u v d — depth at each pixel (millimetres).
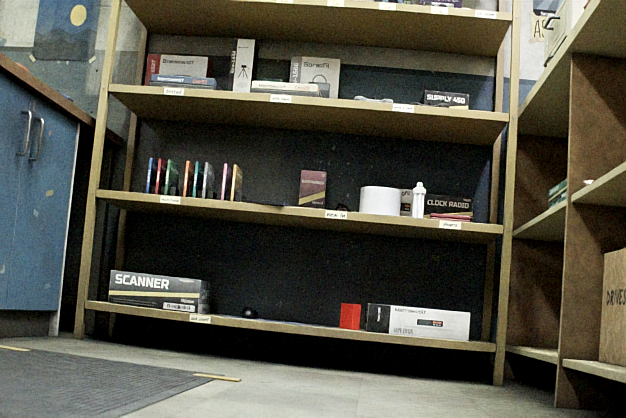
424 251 3042
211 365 2329
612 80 2058
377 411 1627
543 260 2972
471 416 1670
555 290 2954
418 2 3164
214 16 2980
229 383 1885
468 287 3010
